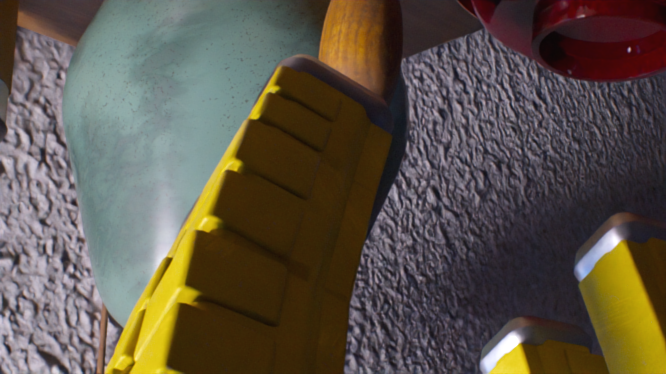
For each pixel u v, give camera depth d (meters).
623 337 0.163
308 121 0.144
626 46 0.388
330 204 0.136
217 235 0.122
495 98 0.939
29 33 0.643
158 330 0.113
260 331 0.115
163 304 0.117
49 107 0.645
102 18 0.441
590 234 1.001
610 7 0.350
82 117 0.435
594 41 0.387
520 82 0.968
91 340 0.637
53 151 0.642
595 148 1.032
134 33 0.419
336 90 0.154
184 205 0.409
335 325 0.123
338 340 0.122
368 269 0.801
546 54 0.391
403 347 0.811
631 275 0.164
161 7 0.420
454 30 0.581
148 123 0.412
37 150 0.635
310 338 0.119
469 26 0.574
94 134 0.429
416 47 0.606
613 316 0.166
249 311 0.116
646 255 0.168
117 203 0.421
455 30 0.580
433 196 0.862
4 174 0.617
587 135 1.026
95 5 0.589
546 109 0.988
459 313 0.860
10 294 0.607
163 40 0.412
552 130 0.988
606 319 0.167
